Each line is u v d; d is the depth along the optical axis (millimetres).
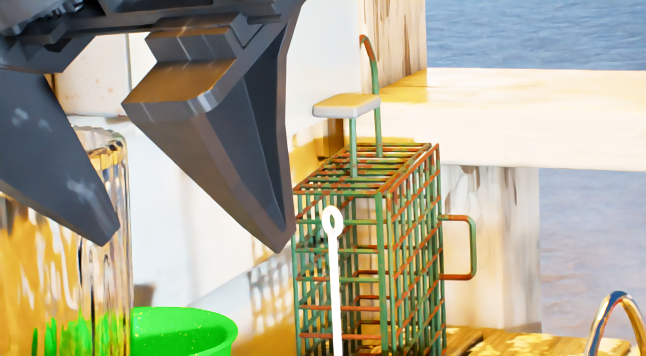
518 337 1111
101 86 837
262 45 475
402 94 1148
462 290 1155
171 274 970
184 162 493
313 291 994
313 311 998
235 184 503
